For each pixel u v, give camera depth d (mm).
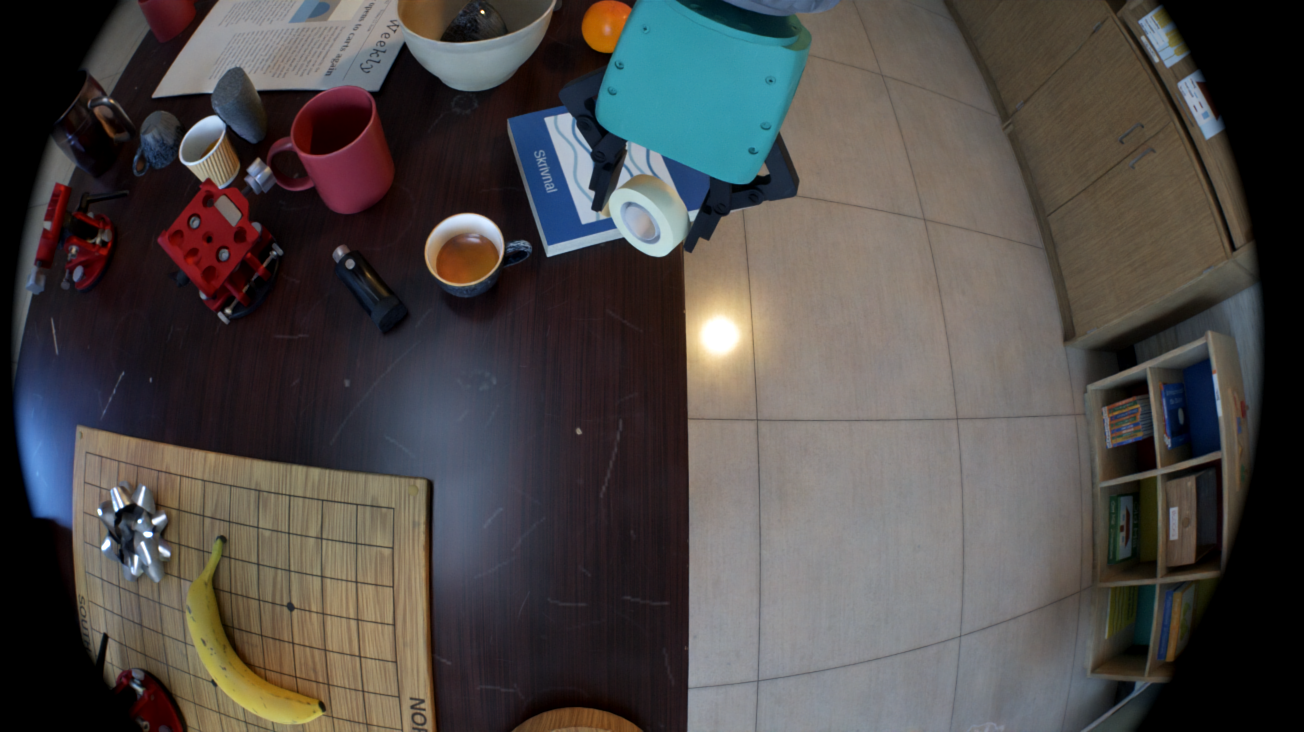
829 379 1338
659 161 526
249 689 306
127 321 409
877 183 1551
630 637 424
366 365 450
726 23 227
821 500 1248
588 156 515
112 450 356
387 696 358
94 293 405
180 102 487
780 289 1384
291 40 527
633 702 407
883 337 1399
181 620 331
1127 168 1161
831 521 1238
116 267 419
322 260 468
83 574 307
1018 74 1612
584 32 555
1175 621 892
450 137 525
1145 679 897
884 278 1453
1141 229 1136
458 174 515
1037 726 1138
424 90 538
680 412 485
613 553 442
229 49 512
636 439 472
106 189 438
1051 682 1189
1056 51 1375
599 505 452
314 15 544
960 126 1731
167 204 451
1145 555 1284
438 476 436
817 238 1449
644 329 501
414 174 508
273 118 501
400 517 404
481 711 384
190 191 461
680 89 274
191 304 431
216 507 372
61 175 1099
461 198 508
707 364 1296
